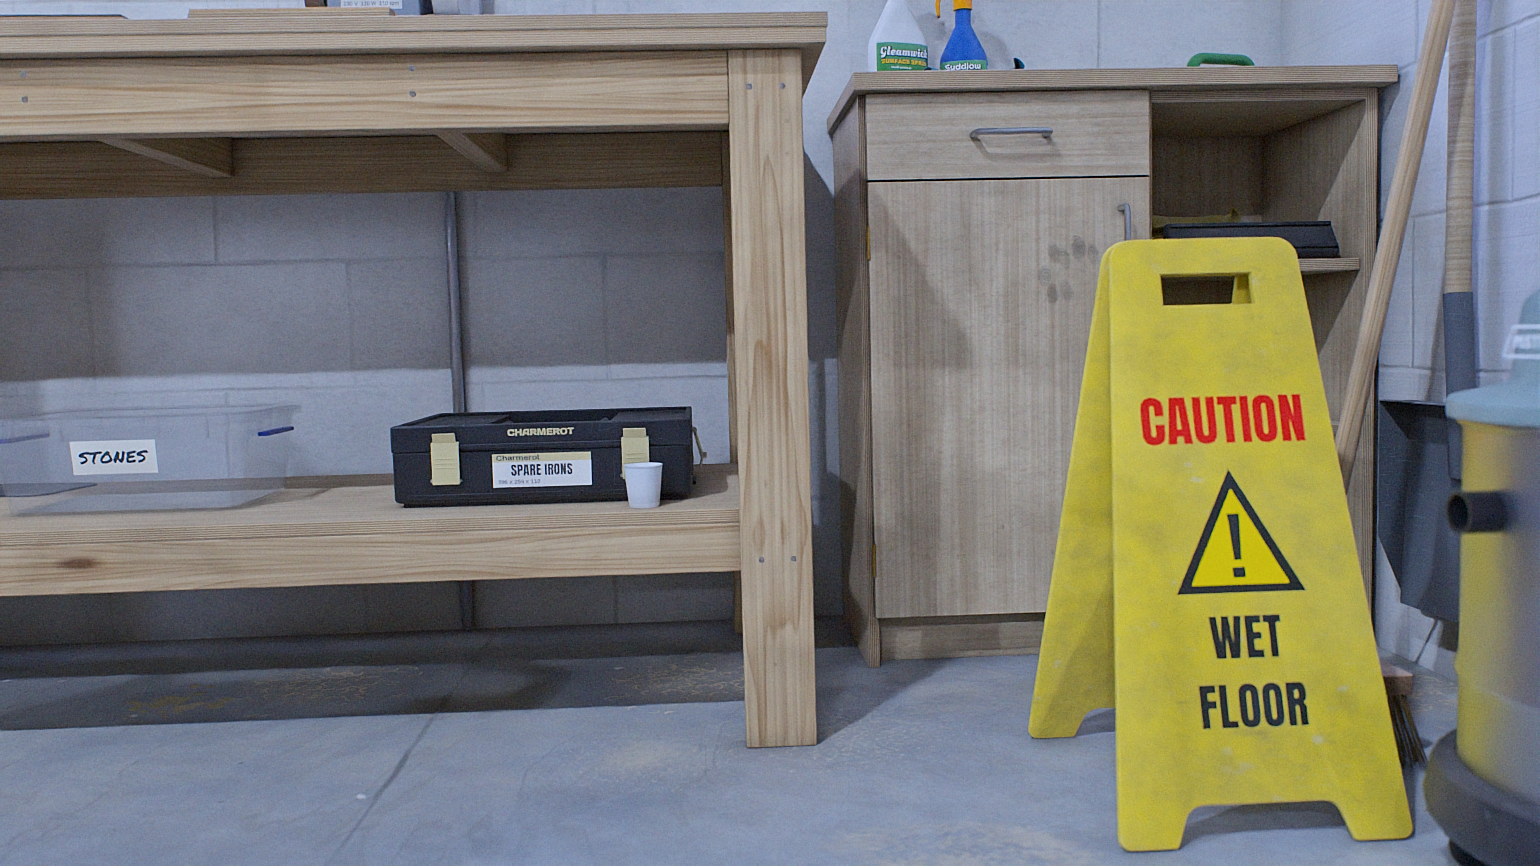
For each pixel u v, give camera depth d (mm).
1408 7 1846
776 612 1552
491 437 1648
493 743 1609
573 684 1875
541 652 2071
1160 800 1234
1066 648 1530
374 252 2196
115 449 1655
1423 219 1823
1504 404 989
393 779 1486
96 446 1653
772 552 1546
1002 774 1451
